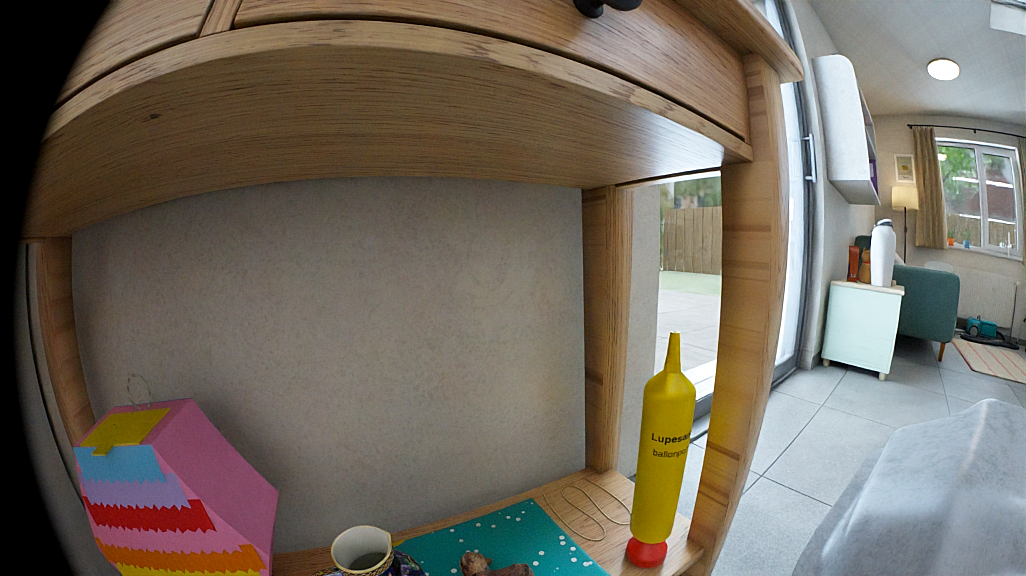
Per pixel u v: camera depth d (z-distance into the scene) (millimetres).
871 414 935
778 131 244
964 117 1495
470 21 104
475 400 457
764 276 261
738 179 265
